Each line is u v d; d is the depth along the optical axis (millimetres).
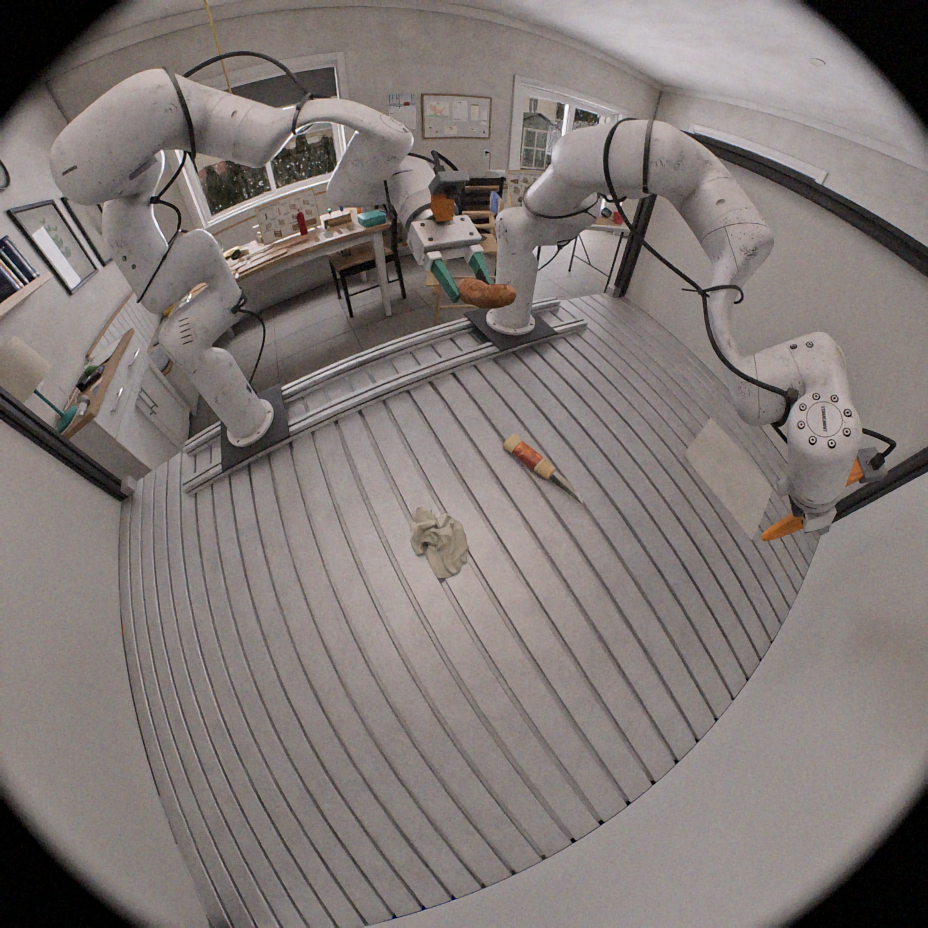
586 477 572
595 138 191
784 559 449
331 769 292
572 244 3195
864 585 218
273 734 311
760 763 155
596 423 639
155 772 201
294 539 501
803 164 1015
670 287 766
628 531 514
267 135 171
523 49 1226
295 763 288
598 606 447
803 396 153
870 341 258
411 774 301
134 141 86
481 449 602
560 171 263
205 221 1630
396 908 141
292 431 589
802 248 320
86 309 826
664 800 210
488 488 560
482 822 250
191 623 392
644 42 842
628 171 188
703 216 183
